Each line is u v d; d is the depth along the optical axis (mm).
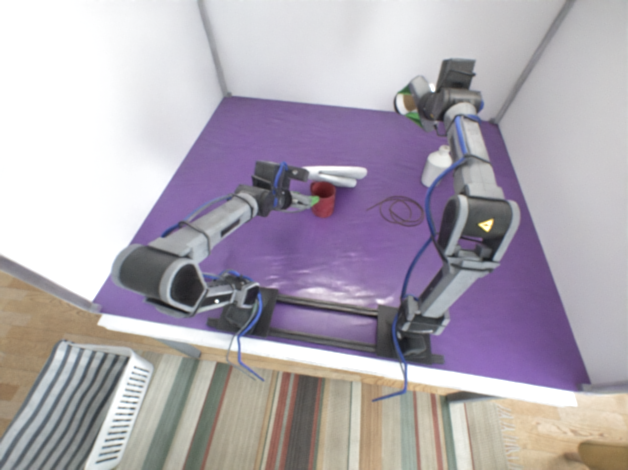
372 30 1057
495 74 1116
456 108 494
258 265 838
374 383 1340
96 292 778
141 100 845
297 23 1076
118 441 1127
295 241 889
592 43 802
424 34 1042
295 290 794
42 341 1429
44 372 1116
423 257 861
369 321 746
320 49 1139
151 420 1240
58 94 608
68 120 637
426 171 991
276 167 601
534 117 1015
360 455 1180
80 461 995
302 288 797
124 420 1205
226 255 856
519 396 654
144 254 340
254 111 1297
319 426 1235
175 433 1215
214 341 715
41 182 598
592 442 1040
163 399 1287
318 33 1093
